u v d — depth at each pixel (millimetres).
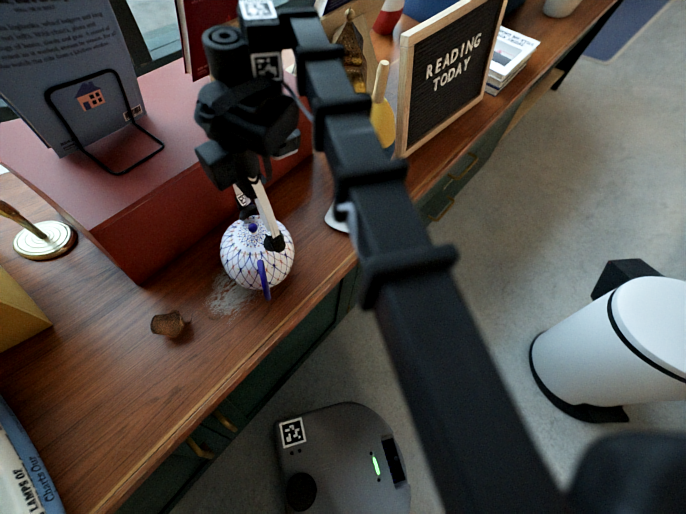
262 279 608
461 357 196
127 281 729
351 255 802
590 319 1016
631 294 945
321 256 795
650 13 2539
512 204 1658
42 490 538
